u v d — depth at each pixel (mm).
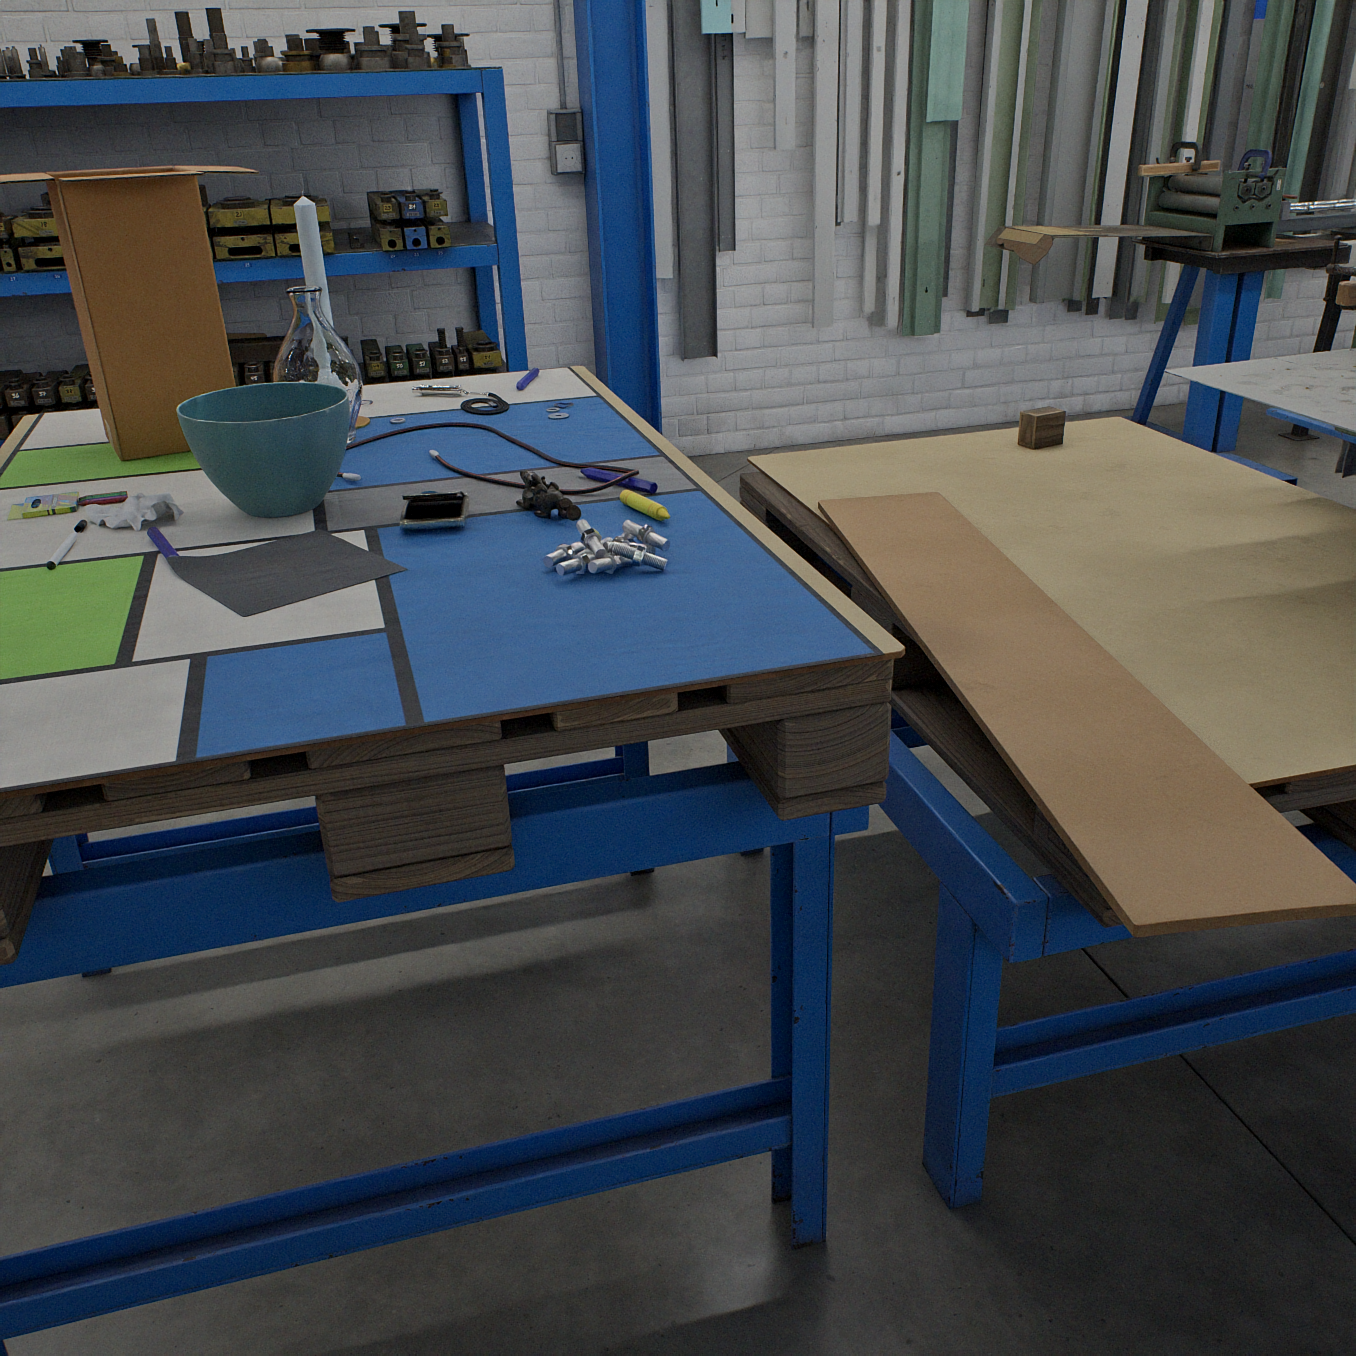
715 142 4414
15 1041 1959
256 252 3598
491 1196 1402
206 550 1327
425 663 1049
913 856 2334
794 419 4908
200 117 3972
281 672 1042
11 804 895
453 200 4262
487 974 2065
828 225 4515
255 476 1359
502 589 1197
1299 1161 1666
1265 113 4822
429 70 3472
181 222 1592
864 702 1060
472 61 4114
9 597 1219
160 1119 1799
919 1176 1661
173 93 3334
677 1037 1915
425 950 2128
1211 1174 1651
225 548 1331
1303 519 1912
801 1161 1503
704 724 1026
